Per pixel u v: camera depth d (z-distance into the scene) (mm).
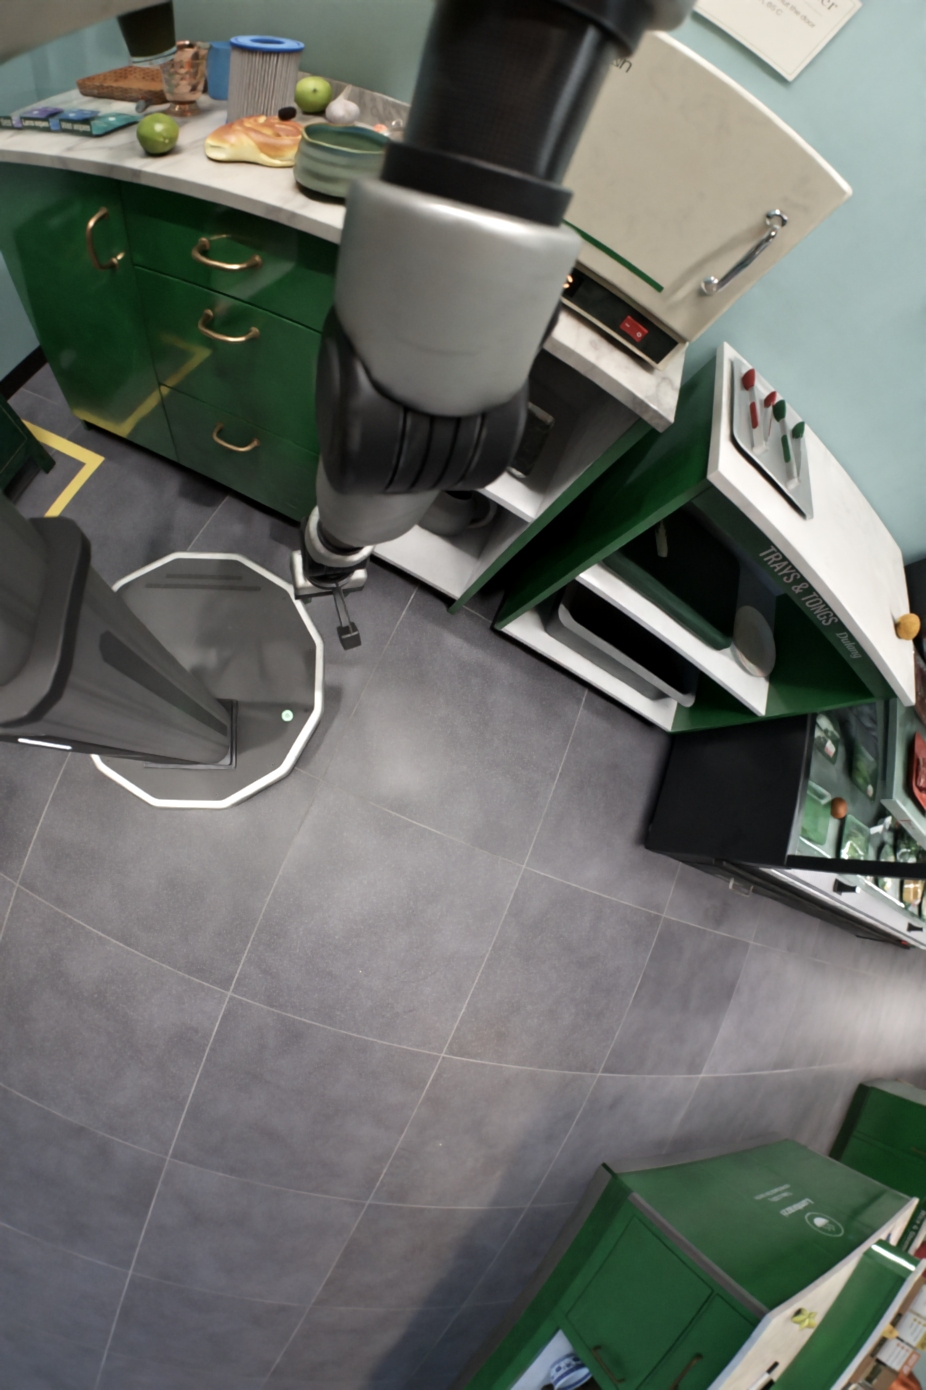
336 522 279
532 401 866
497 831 1212
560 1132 1111
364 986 1019
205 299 492
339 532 303
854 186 279
